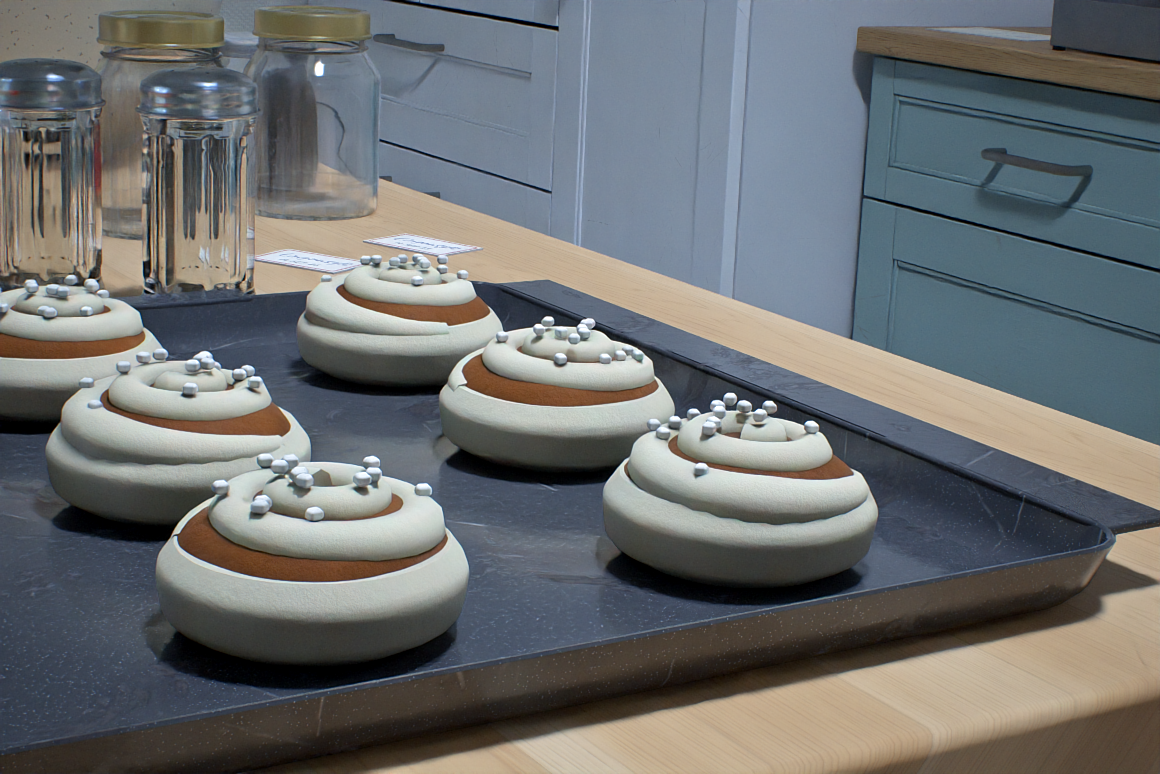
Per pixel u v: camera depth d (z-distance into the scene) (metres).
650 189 2.528
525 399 0.629
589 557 0.563
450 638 0.500
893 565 0.568
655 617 0.521
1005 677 0.499
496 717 0.454
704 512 0.533
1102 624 0.538
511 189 2.814
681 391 0.721
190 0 1.200
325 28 1.055
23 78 0.819
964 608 0.519
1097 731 0.492
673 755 0.447
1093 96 2.099
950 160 2.304
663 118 2.489
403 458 0.648
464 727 0.452
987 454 0.620
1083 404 2.162
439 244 1.019
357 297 0.733
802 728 0.464
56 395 0.653
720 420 0.565
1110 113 2.081
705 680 0.489
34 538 0.558
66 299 0.673
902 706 0.479
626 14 2.538
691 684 0.487
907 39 2.310
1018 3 2.548
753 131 2.379
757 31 2.349
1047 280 2.182
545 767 0.438
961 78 2.267
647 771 0.438
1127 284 2.084
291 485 0.485
